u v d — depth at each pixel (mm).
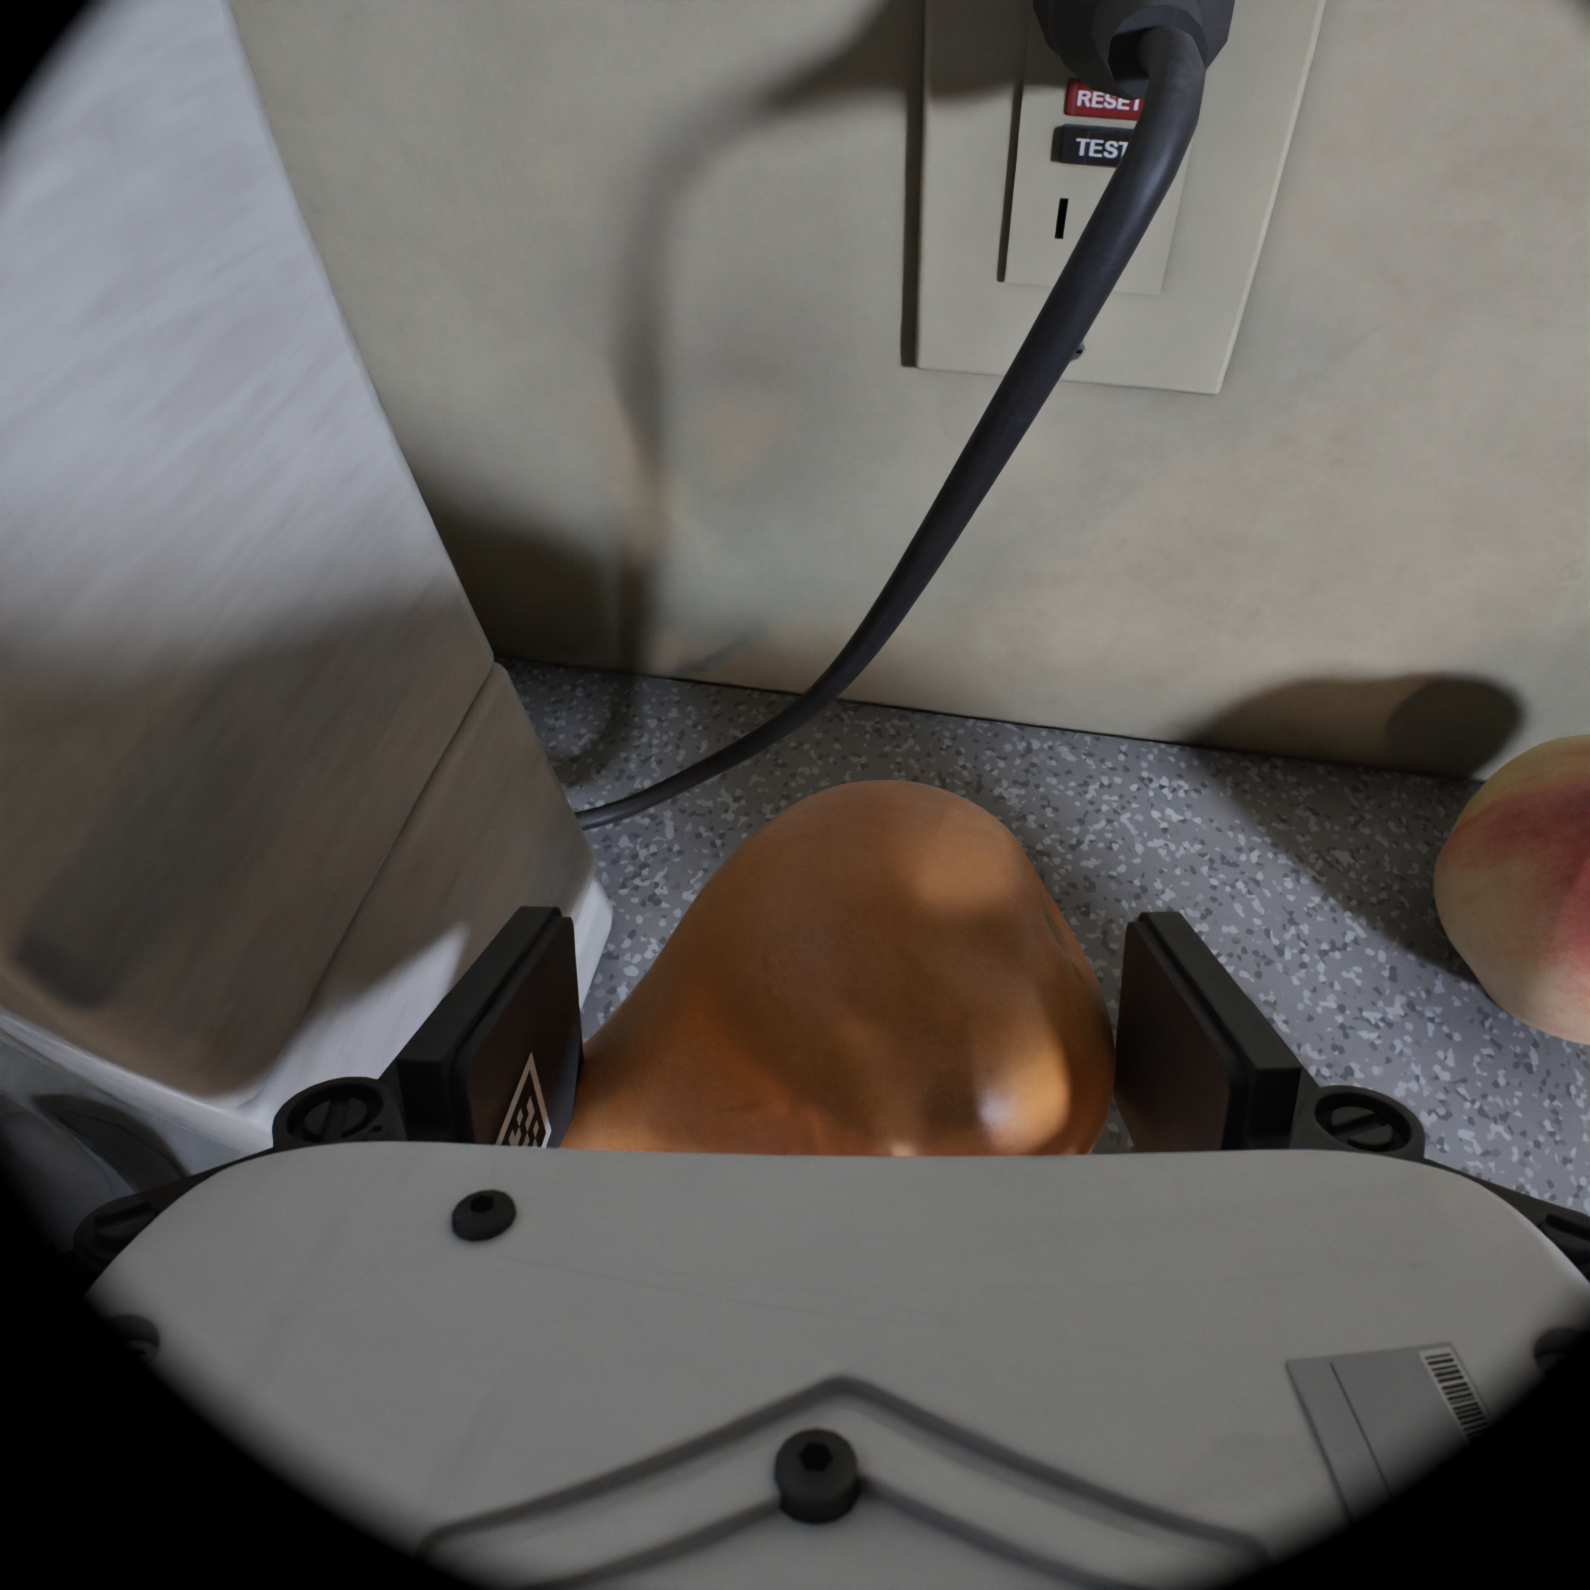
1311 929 247
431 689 146
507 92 177
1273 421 203
